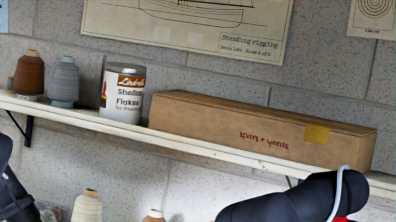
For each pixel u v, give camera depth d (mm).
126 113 2336
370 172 2157
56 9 2531
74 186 2585
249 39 2276
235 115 2175
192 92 2342
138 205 2498
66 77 2445
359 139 2053
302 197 1607
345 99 2199
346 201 1688
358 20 2153
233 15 2289
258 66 2285
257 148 2162
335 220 1753
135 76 2317
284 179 2294
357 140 2053
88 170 2556
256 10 2259
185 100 2231
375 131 2146
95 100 2514
